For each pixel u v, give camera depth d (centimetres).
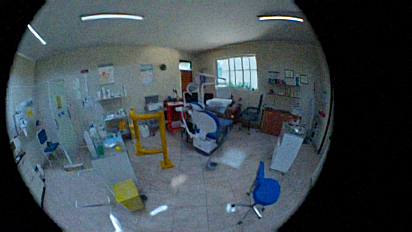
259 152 148.0
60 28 62.1
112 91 247.5
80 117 202.3
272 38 135.1
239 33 181.0
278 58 152.1
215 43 281.4
